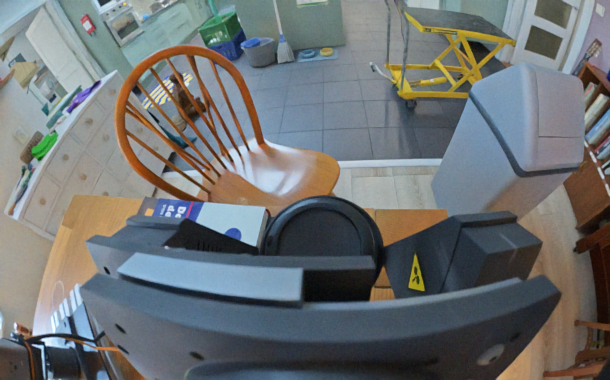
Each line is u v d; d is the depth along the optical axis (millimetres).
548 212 813
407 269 95
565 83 285
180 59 3062
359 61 1902
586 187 599
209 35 2157
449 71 1632
